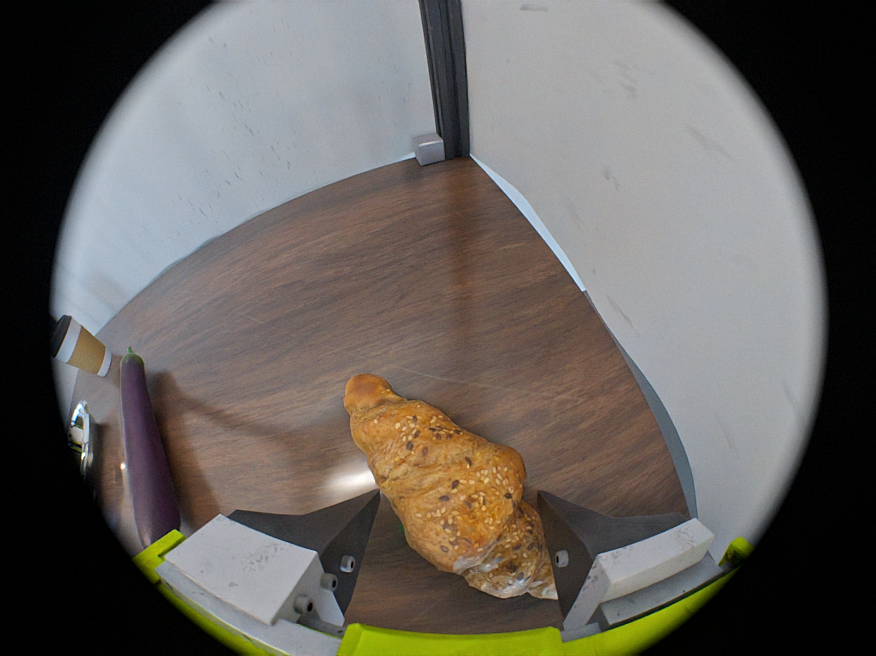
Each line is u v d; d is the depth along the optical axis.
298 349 0.183
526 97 0.163
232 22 0.094
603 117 0.105
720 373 0.087
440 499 0.090
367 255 0.220
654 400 0.914
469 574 0.084
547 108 0.147
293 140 0.235
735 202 0.054
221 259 0.251
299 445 0.148
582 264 0.180
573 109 0.123
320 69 0.178
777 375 0.051
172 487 0.118
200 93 0.136
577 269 0.189
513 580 0.075
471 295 0.190
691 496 0.665
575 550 0.057
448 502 0.089
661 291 0.112
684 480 0.713
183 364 0.187
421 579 0.105
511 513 0.090
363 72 0.199
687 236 0.085
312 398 0.163
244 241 0.259
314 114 0.217
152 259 0.251
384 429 0.116
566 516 0.074
